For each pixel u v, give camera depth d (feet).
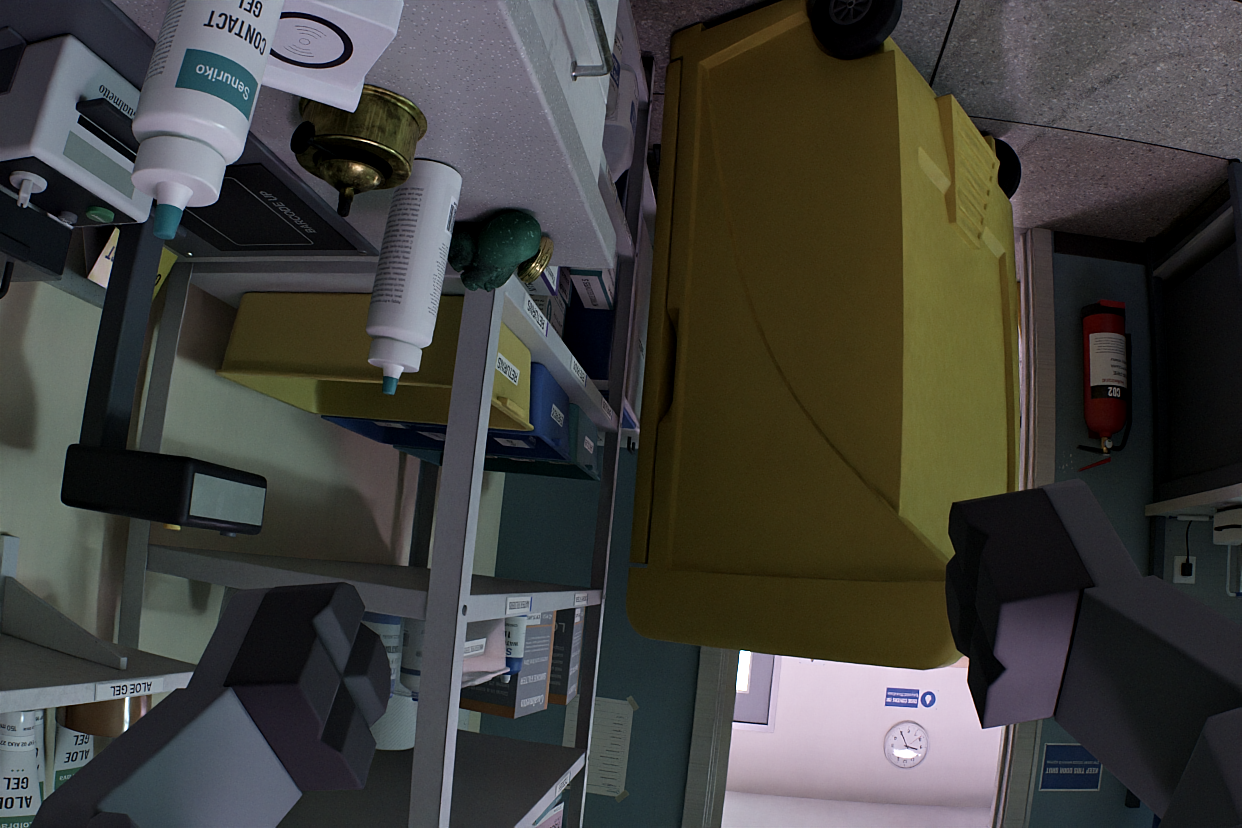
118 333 2.442
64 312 2.790
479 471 2.993
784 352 5.122
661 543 5.390
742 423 5.180
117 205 1.731
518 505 8.939
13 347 2.542
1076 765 7.597
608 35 2.831
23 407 2.618
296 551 4.757
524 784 4.719
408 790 4.256
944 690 16.761
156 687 2.418
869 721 16.922
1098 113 6.101
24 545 2.650
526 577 8.810
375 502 5.827
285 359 3.333
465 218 2.501
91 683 2.118
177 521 2.138
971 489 5.545
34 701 1.879
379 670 0.324
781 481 4.920
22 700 1.834
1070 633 0.234
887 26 4.837
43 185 1.567
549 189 2.246
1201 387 7.028
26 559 2.661
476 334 2.994
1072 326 8.288
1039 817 7.584
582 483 8.869
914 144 4.946
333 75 1.585
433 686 2.828
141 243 2.492
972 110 6.521
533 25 1.645
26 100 1.453
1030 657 0.240
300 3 1.338
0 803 1.973
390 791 4.182
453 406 2.966
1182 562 7.579
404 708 4.355
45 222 1.785
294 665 0.269
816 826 14.738
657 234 5.868
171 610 3.584
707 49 5.831
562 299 6.090
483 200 2.357
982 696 0.256
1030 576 0.234
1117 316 7.696
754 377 5.174
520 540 8.879
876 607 4.317
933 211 5.279
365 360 3.266
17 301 2.538
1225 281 6.551
